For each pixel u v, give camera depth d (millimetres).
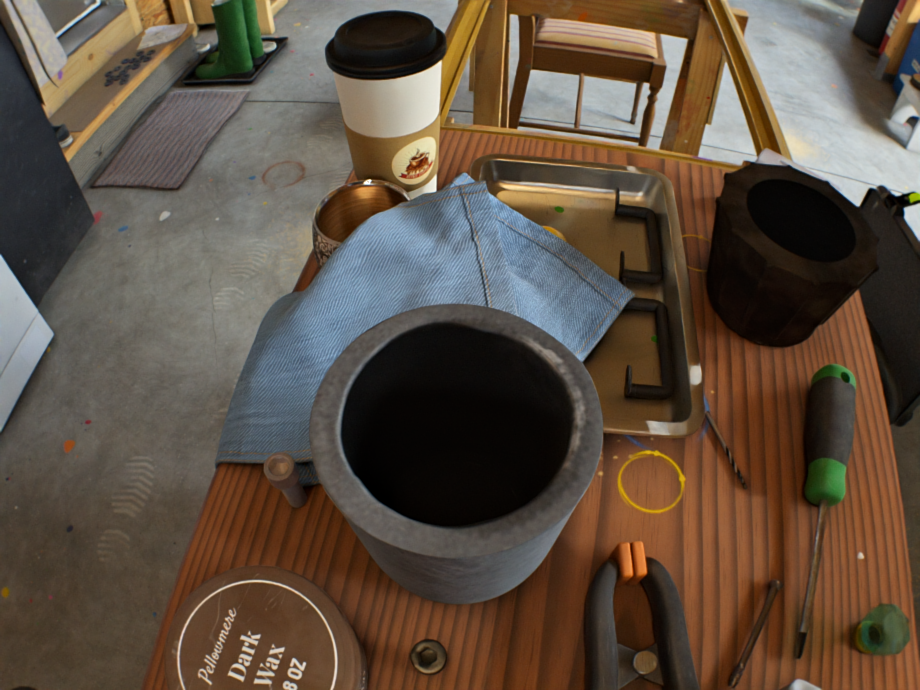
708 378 420
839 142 2098
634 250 487
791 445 388
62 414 1396
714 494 369
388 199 448
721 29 1028
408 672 311
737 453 386
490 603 334
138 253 1728
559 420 270
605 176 516
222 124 2103
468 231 393
